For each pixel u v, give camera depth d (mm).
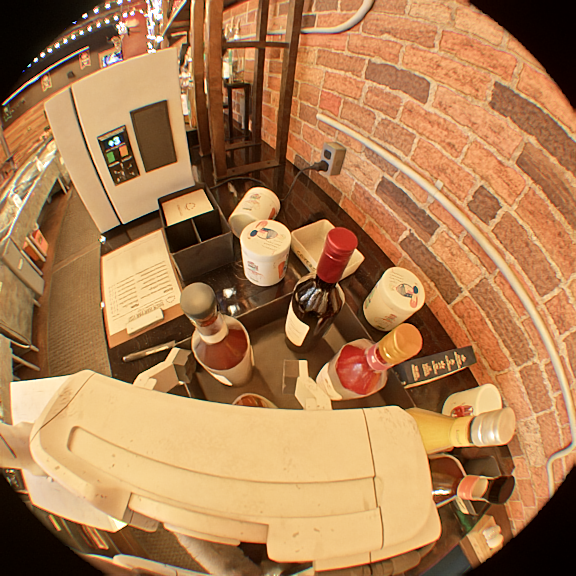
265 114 873
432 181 405
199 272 537
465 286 427
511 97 140
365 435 85
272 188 760
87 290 1600
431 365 361
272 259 460
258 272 498
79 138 318
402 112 373
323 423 92
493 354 384
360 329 419
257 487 64
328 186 750
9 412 468
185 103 790
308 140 721
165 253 570
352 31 305
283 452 78
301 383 127
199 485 61
